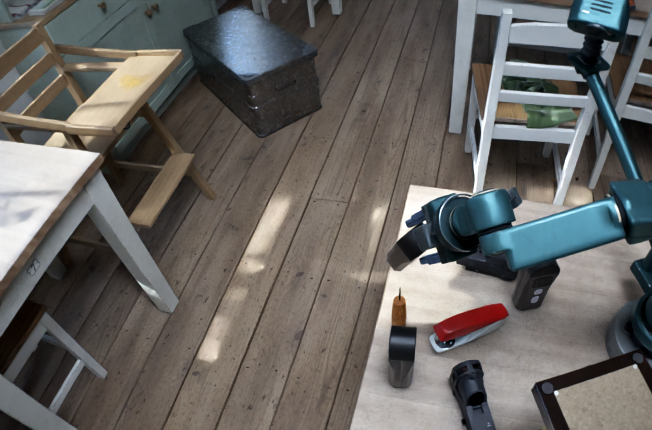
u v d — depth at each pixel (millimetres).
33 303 1291
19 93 1486
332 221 2006
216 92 2671
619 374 491
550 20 1742
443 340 762
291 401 1516
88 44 1939
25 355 1242
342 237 1946
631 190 461
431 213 604
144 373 1615
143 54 1561
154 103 2495
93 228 2105
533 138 1659
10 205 1143
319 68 2798
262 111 2308
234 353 1645
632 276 849
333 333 1667
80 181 1188
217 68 2423
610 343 746
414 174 2145
